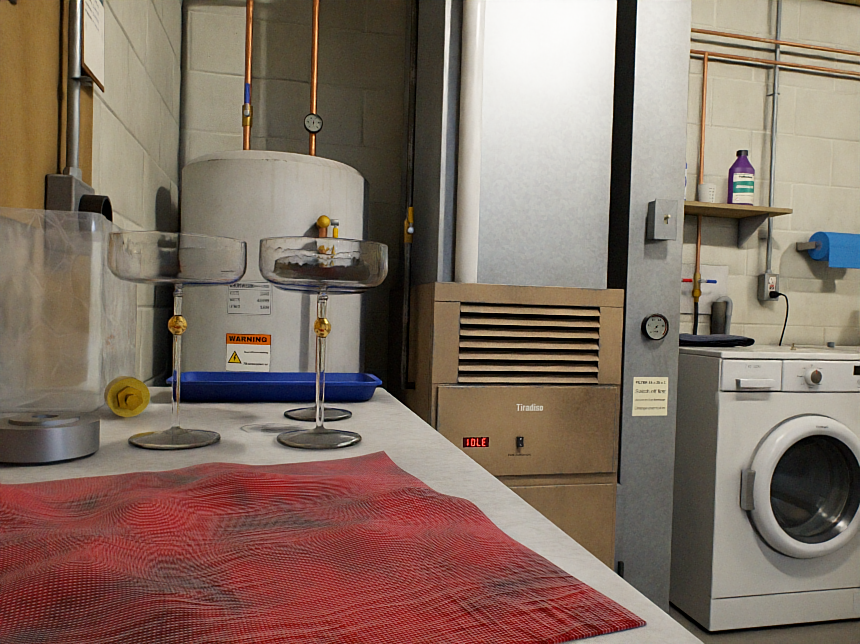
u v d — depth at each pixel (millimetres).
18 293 854
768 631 2053
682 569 2149
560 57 1779
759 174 2749
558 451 1736
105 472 425
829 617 2106
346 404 764
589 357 1759
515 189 1760
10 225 824
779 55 2713
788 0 2756
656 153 1852
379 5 2371
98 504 346
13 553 263
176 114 2151
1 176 795
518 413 1708
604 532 1773
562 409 1736
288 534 312
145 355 1754
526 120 1762
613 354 1773
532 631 225
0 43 783
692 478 2109
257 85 2282
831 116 2822
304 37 2313
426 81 1911
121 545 278
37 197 912
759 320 2769
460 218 1679
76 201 958
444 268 1722
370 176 2380
